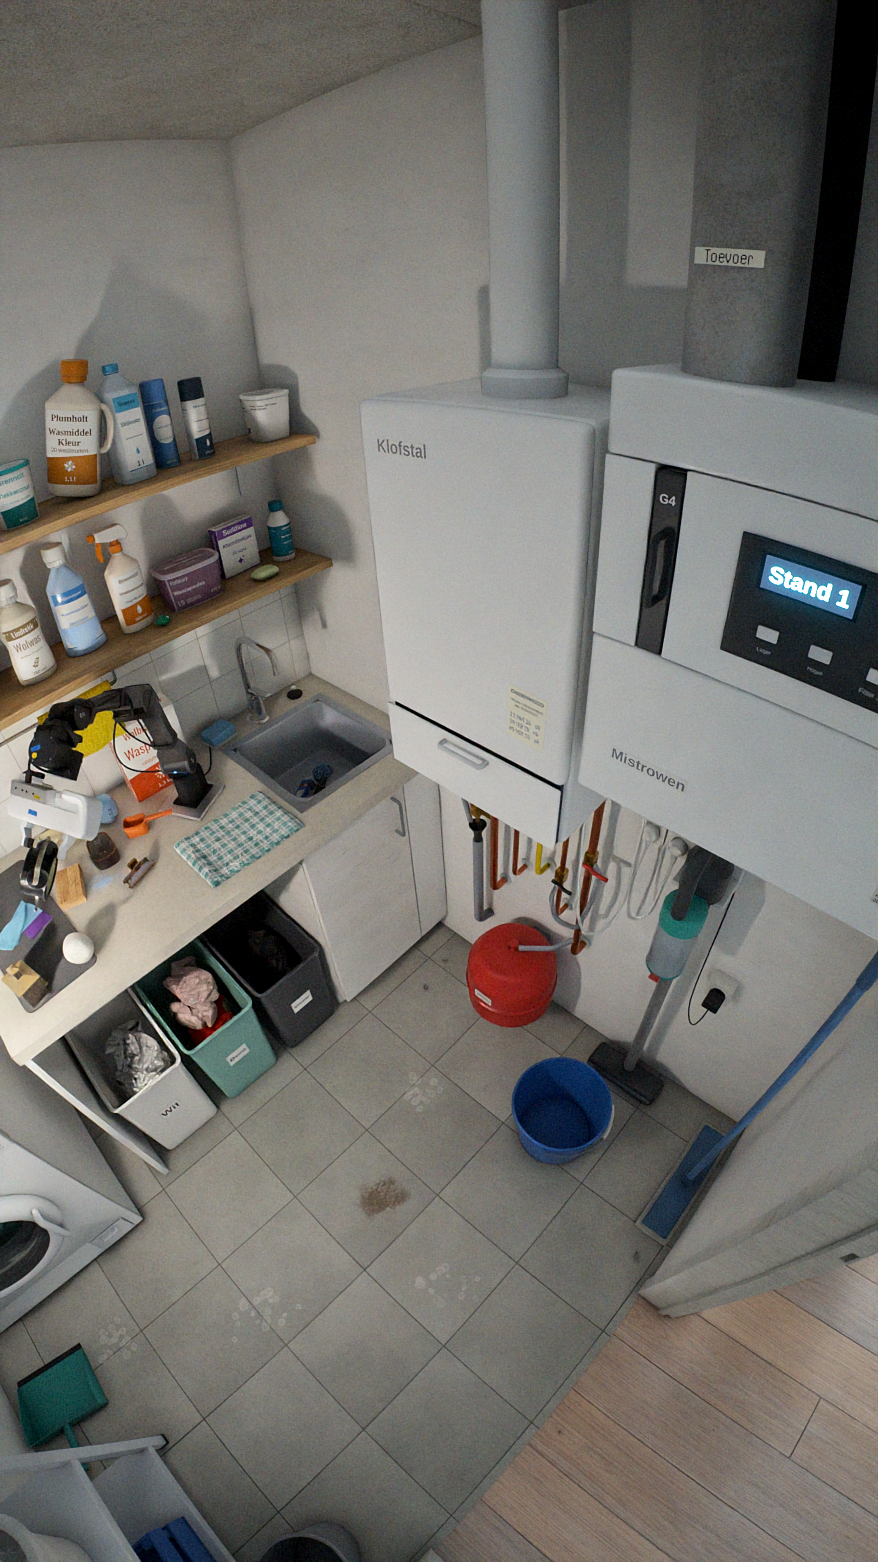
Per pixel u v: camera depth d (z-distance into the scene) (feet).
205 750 5.979
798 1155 2.960
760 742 2.291
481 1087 6.211
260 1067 6.250
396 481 3.057
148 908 4.516
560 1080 5.842
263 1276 4.754
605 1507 3.206
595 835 4.713
